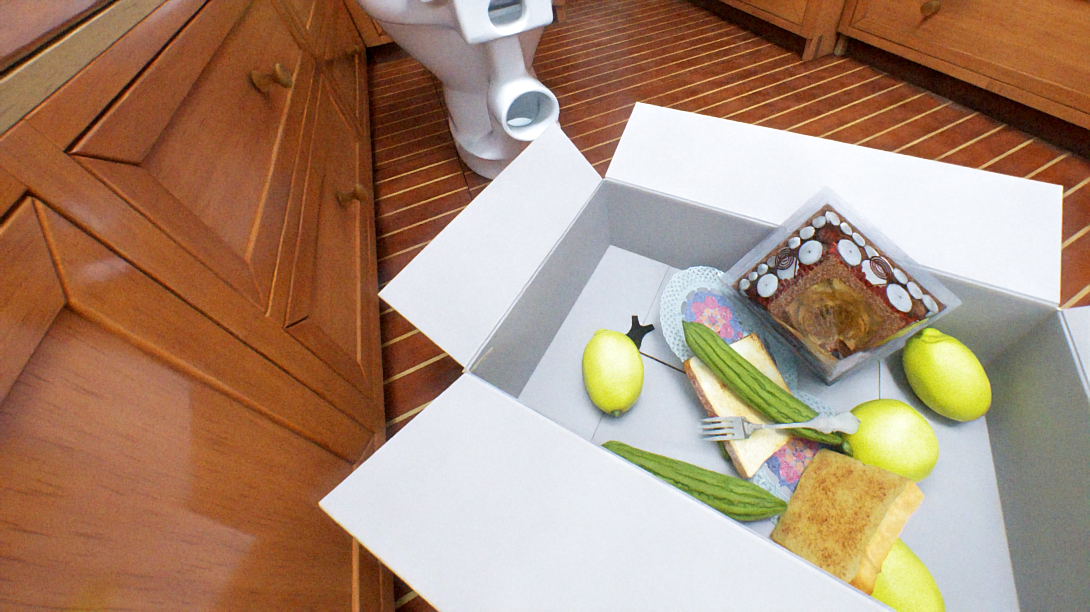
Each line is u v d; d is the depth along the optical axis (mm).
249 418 255
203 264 262
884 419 397
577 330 562
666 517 281
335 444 327
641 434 465
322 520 286
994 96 868
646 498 291
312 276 400
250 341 275
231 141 348
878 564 301
